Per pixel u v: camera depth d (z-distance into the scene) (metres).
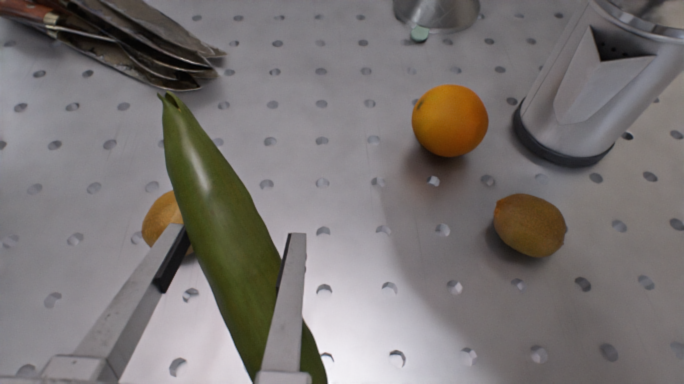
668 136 0.397
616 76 0.285
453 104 0.326
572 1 0.524
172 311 0.294
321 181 0.366
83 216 0.336
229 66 0.443
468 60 0.456
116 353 0.134
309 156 0.375
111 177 0.358
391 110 0.410
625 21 0.263
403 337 0.287
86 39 0.450
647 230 0.338
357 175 0.364
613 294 0.307
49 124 0.391
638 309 0.301
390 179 0.363
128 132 0.388
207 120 0.398
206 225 0.168
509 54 0.463
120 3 0.441
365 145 0.384
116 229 0.330
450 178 0.364
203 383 0.268
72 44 0.446
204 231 0.168
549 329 0.292
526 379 0.273
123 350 0.139
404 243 0.327
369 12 0.503
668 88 0.435
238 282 0.167
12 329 0.285
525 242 0.298
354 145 0.384
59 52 0.450
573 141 0.350
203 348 0.280
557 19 0.501
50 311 0.292
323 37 0.474
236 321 0.169
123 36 0.427
